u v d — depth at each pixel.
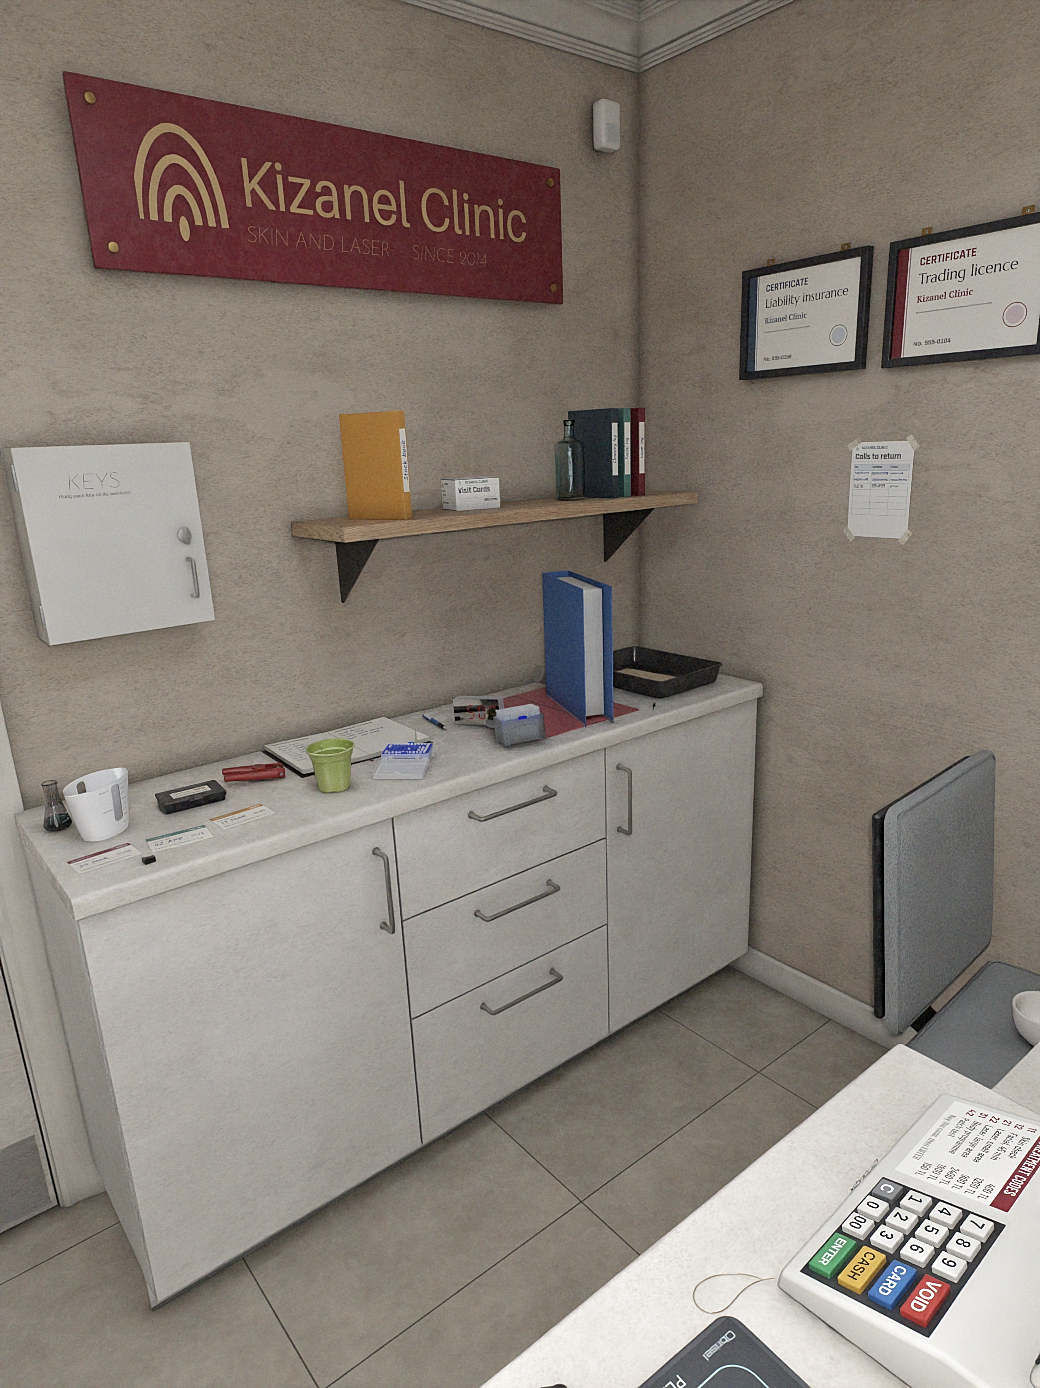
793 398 2.122
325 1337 1.608
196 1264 1.630
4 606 1.621
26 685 1.669
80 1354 1.596
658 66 2.218
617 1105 2.137
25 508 1.524
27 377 1.571
